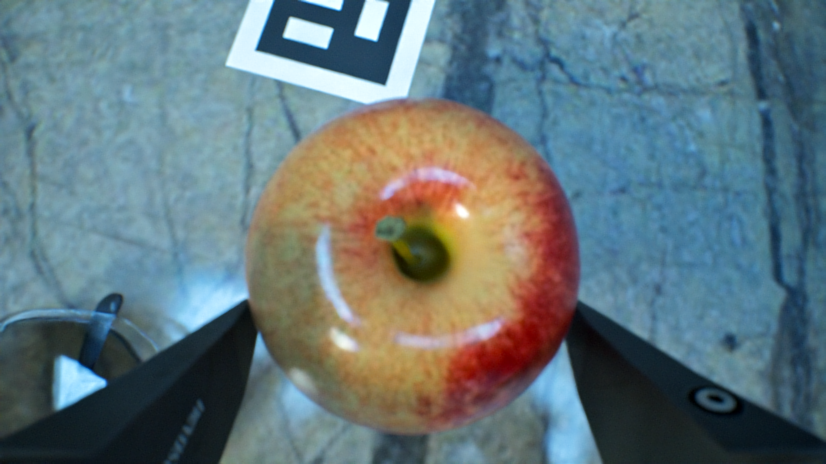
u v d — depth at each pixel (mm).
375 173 97
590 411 110
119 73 162
